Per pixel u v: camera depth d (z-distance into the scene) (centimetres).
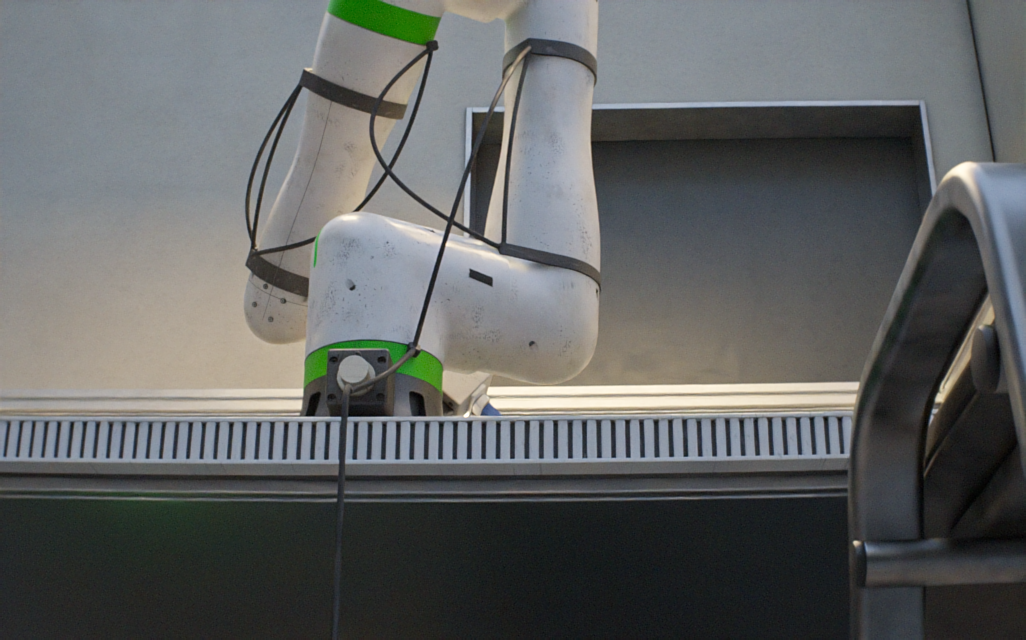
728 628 201.5
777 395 280.6
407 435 141.0
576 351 164.6
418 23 173.3
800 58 332.8
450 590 185.1
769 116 330.5
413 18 172.6
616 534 165.3
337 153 176.9
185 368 310.3
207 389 284.4
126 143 333.6
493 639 206.6
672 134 337.6
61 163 332.6
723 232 329.8
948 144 321.9
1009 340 39.6
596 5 180.8
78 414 286.1
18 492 145.1
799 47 334.0
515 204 167.8
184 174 329.4
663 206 333.2
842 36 334.7
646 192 334.8
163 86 339.3
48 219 326.9
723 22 337.7
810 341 318.2
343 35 172.9
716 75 332.0
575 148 171.6
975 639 69.2
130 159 331.8
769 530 164.3
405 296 153.7
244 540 168.6
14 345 314.7
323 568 177.6
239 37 343.5
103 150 333.3
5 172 332.6
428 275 156.0
